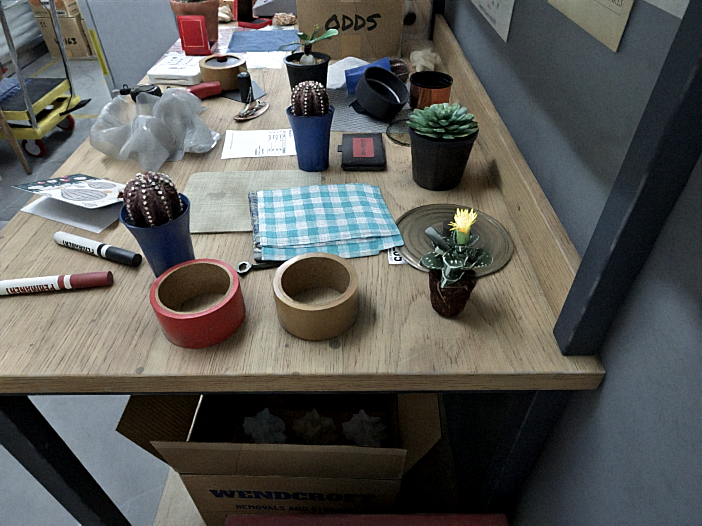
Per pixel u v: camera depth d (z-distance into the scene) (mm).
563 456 584
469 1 1038
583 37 527
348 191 706
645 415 419
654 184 355
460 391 542
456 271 497
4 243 642
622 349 454
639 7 424
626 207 374
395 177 768
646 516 418
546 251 554
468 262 478
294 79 953
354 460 752
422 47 1287
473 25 1005
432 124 672
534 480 679
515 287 571
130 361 491
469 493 1064
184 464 791
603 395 489
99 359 493
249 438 1169
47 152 2736
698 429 354
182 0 1285
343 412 1222
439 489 1076
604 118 484
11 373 480
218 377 481
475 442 1009
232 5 1510
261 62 1197
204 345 501
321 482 839
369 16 1147
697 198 354
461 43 1116
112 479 1295
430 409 797
